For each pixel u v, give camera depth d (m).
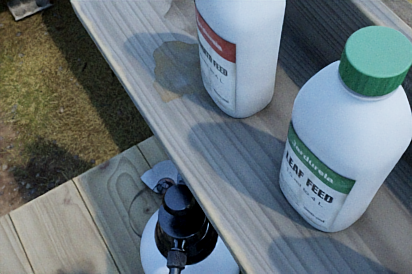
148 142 0.881
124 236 0.801
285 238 0.420
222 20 0.362
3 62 2.068
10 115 1.948
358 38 0.267
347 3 0.408
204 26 0.394
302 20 0.483
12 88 2.002
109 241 0.798
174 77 0.505
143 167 0.858
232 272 0.621
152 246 0.597
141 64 0.515
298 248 0.415
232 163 0.455
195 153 0.462
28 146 1.878
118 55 0.522
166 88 0.499
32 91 1.991
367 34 0.268
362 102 0.279
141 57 0.519
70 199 0.836
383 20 0.389
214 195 0.441
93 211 0.824
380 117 0.282
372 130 0.285
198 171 0.453
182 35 0.531
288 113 0.478
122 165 0.862
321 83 0.299
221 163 0.456
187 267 0.579
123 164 0.863
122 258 0.784
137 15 0.547
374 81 0.259
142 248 0.620
